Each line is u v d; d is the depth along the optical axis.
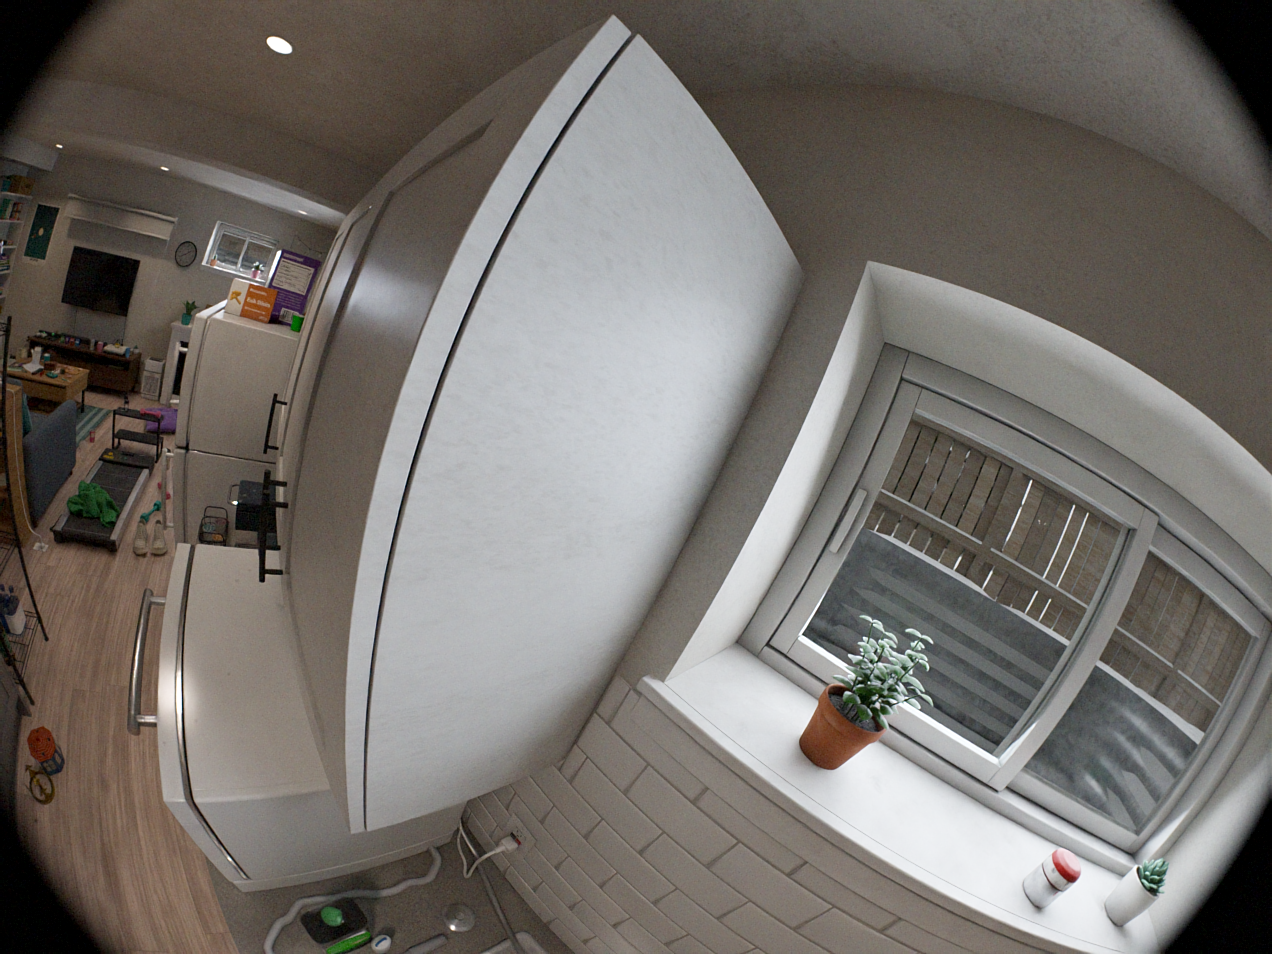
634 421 0.293
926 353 0.463
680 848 0.367
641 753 0.425
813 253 0.384
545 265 0.190
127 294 1.732
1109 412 0.241
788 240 0.403
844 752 0.337
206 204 2.132
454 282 0.163
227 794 0.203
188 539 0.924
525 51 0.494
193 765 0.197
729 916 0.299
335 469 0.275
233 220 2.494
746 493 0.405
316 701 0.322
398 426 0.174
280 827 0.259
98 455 1.318
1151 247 0.125
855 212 0.353
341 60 0.498
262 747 0.294
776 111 0.423
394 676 0.227
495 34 0.445
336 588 0.216
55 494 0.758
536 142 0.152
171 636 0.311
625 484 0.317
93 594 0.744
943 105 0.270
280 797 0.255
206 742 0.236
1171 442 0.166
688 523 0.423
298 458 0.439
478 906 0.464
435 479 0.199
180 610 0.358
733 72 0.432
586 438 0.266
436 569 0.222
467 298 0.171
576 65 0.139
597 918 0.410
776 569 0.559
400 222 0.294
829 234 0.372
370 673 0.218
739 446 0.417
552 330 0.211
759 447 0.403
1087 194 0.171
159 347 2.368
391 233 0.309
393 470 0.181
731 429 0.402
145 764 0.473
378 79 0.607
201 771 0.199
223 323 0.824
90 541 0.869
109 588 0.868
